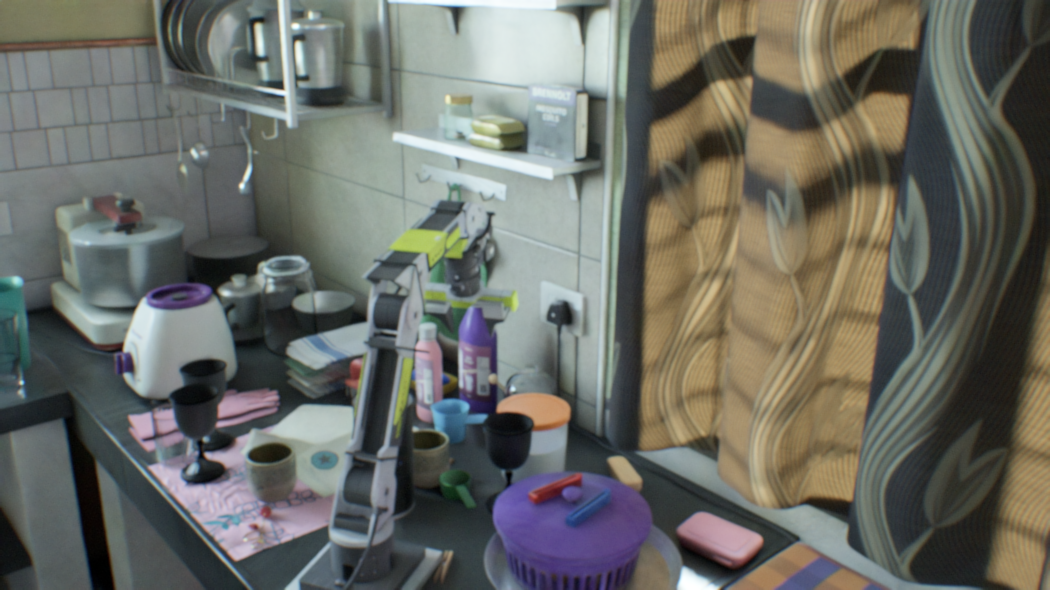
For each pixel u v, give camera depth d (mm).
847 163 1253
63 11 2417
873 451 1256
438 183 2110
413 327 1402
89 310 2284
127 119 2579
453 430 1813
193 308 1999
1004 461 1178
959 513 1204
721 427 1487
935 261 1129
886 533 1260
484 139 1801
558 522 1366
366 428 1415
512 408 1687
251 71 2401
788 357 1336
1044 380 1130
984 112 1046
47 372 2139
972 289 1107
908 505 1220
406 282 1372
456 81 1985
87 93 2497
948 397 1154
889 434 1229
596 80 1671
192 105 2686
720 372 1531
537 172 1660
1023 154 1057
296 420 1910
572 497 1397
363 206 2384
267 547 1494
